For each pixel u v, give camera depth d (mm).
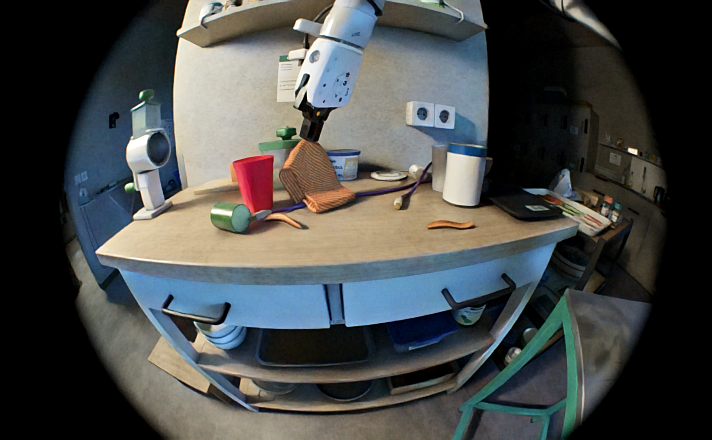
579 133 1617
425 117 554
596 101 1320
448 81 542
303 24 211
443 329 433
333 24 201
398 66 510
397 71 516
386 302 258
